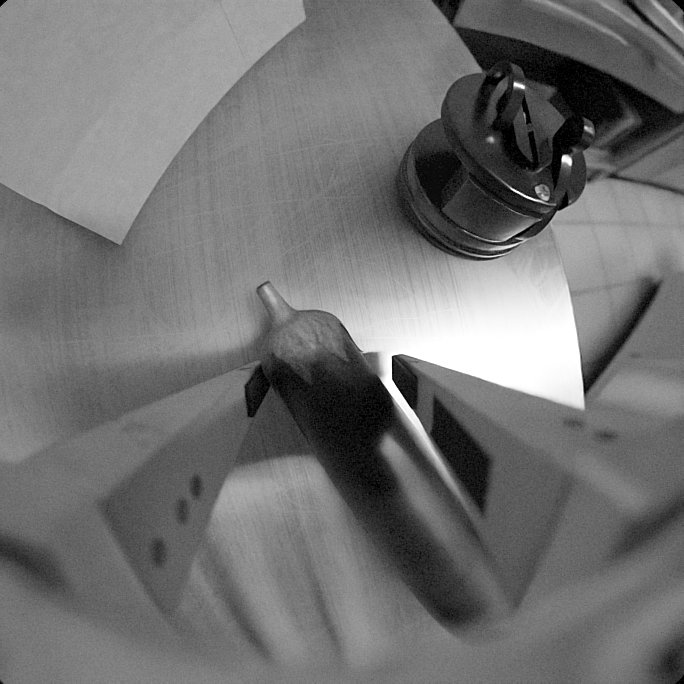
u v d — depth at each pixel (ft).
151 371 0.436
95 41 0.173
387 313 0.456
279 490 0.443
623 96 1.929
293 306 0.449
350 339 0.354
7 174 0.183
